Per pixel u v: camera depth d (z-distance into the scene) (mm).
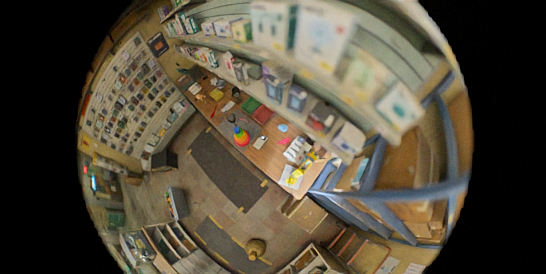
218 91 1332
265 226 1528
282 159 1098
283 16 217
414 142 258
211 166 1833
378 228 643
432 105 163
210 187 1718
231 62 636
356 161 755
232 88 1277
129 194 1424
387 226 605
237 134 975
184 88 1414
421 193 112
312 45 258
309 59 307
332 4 204
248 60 848
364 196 360
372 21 165
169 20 620
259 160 1095
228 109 1277
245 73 634
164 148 1872
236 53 842
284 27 251
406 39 112
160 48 878
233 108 1289
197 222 1487
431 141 232
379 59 276
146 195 1528
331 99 641
